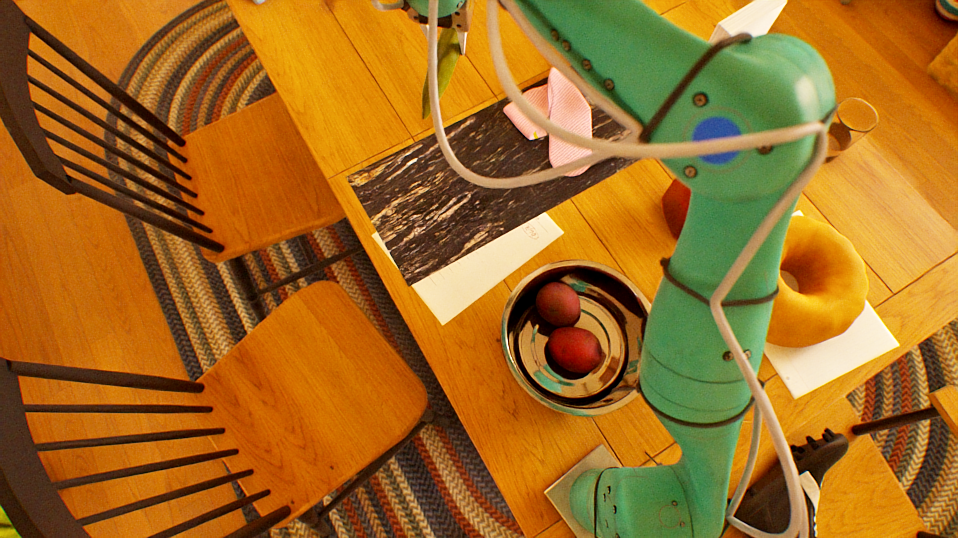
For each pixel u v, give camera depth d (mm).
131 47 2135
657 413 475
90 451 1607
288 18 1209
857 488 1144
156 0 2219
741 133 319
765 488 1079
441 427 1625
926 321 964
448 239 1020
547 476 875
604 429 900
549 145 1089
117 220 1871
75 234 1853
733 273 377
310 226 1365
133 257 1823
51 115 1008
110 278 1797
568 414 824
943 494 1559
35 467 741
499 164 1077
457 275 995
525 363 938
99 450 1608
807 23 2174
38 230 1859
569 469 879
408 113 1120
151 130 1995
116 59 2114
